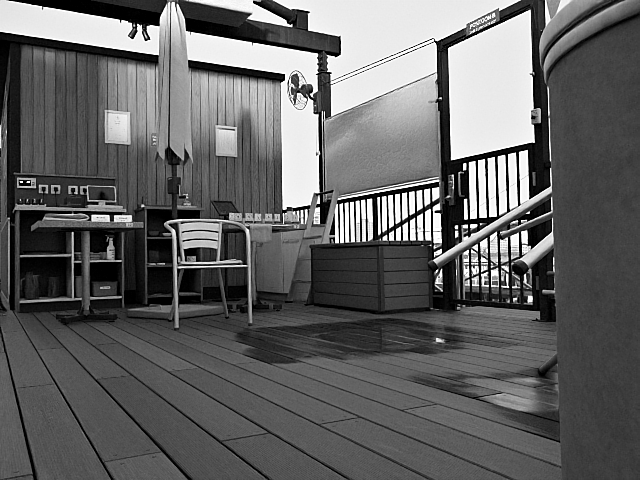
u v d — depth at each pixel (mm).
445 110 4861
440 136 4879
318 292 5493
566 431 540
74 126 6118
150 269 6342
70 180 6053
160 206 6421
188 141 4859
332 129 6472
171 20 4869
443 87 4861
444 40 4851
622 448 454
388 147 5563
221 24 6135
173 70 4815
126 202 6335
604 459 473
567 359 532
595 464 484
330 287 5284
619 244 455
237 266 4000
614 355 460
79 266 6060
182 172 6641
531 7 4060
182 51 4895
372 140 5797
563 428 553
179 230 4334
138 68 6457
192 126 6719
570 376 525
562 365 549
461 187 4671
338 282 5182
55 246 5960
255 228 4752
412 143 5250
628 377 447
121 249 5818
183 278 6509
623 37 451
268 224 4822
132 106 6408
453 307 4809
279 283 6120
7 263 6618
